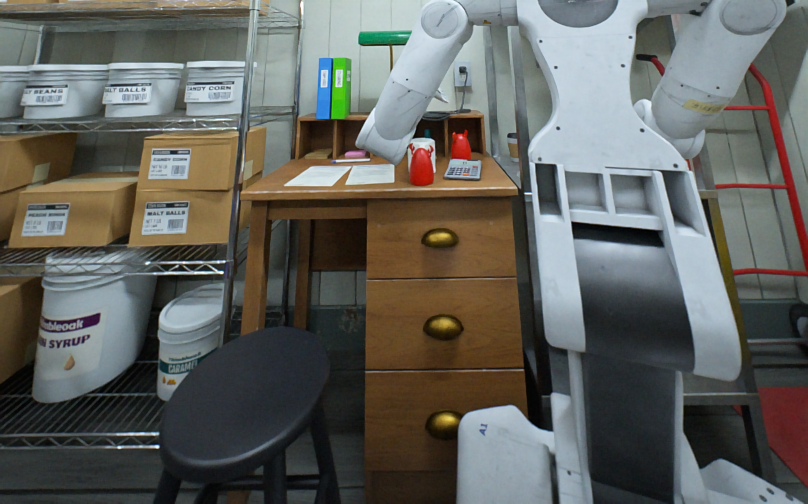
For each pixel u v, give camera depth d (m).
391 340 0.835
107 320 0.971
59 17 1.288
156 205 1.017
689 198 0.419
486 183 0.928
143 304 1.056
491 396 0.806
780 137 1.184
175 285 1.287
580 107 0.486
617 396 0.441
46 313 0.945
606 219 0.433
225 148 1.048
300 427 0.569
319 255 1.271
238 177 0.947
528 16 0.555
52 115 1.087
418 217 0.897
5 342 0.975
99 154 1.399
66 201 1.029
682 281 0.375
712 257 0.377
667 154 0.438
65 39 1.513
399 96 0.576
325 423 0.713
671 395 0.419
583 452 0.491
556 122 0.489
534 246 0.896
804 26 1.204
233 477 0.507
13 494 0.817
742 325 0.849
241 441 0.539
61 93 1.099
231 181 1.043
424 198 0.907
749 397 0.815
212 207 1.023
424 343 0.832
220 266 1.299
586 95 0.489
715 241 0.895
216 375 0.662
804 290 1.225
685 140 0.566
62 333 0.928
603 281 0.396
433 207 0.902
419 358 0.825
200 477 0.503
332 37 1.499
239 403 0.604
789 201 1.153
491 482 0.533
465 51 1.476
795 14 1.232
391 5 1.531
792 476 0.822
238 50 1.492
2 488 0.829
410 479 0.791
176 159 1.048
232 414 0.585
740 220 1.310
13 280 1.039
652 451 0.447
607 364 0.433
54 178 1.196
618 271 0.399
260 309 0.878
